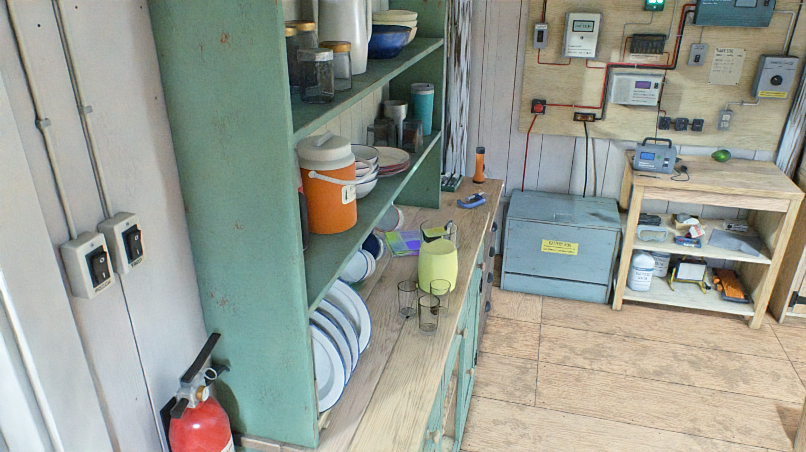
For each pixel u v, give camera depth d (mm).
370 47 1529
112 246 812
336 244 1290
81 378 785
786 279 3041
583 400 2535
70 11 719
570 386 2618
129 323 892
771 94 2893
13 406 729
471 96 3391
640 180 2848
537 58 3189
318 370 1198
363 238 1336
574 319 3106
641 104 3081
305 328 1038
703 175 2898
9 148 641
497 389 2597
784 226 2774
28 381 719
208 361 1129
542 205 3311
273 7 801
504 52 3239
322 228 1327
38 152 697
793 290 2984
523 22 3148
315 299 1082
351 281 1428
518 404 2510
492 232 2834
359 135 1853
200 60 865
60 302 735
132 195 866
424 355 1445
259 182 929
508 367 2737
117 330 868
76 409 782
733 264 3397
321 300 1110
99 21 766
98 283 775
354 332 1223
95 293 774
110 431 877
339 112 1092
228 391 1160
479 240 2037
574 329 3022
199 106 899
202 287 1058
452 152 3435
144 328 928
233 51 845
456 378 2091
